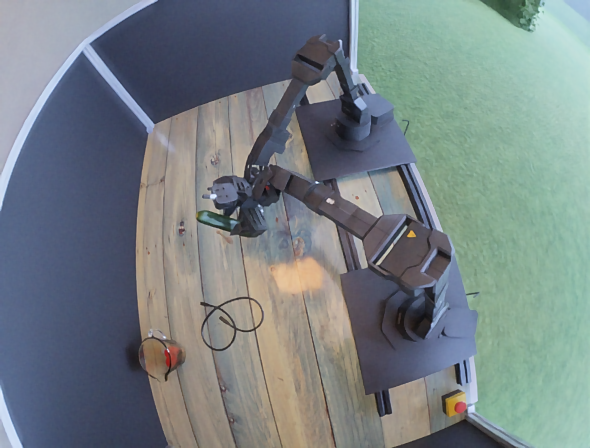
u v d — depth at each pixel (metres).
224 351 0.705
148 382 0.678
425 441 0.485
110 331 0.602
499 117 1.729
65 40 0.454
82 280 0.547
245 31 0.765
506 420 0.906
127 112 0.898
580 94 1.765
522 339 1.116
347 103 0.731
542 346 1.041
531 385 0.952
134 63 0.730
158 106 1.006
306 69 0.477
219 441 0.592
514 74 1.946
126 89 0.835
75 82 0.530
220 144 0.975
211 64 0.881
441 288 0.329
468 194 1.535
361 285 0.679
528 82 1.885
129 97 0.875
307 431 0.586
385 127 0.846
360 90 0.942
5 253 0.275
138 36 0.619
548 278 1.203
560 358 0.936
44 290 0.388
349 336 0.677
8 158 0.276
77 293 0.512
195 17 0.639
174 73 0.862
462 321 0.549
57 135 0.482
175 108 1.057
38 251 0.394
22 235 0.342
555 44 2.444
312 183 0.437
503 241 1.380
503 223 1.421
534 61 2.069
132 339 0.694
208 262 0.811
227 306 0.753
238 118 1.014
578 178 1.377
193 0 0.564
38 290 0.366
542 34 2.592
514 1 2.051
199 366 0.695
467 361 0.553
